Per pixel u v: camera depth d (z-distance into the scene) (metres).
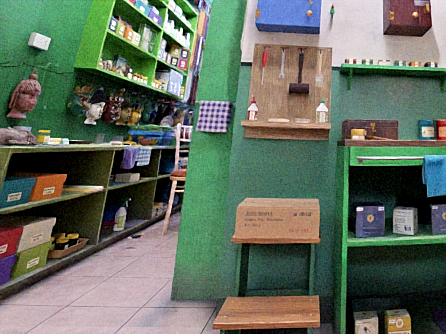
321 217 1.435
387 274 1.395
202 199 1.603
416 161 1.185
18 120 1.860
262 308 1.033
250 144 1.493
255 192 1.430
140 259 1.908
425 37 1.786
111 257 1.904
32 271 1.494
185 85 4.127
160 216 2.845
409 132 1.612
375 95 1.648
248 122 1.406
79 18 2.360
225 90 1.792
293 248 1.379
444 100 1.688
